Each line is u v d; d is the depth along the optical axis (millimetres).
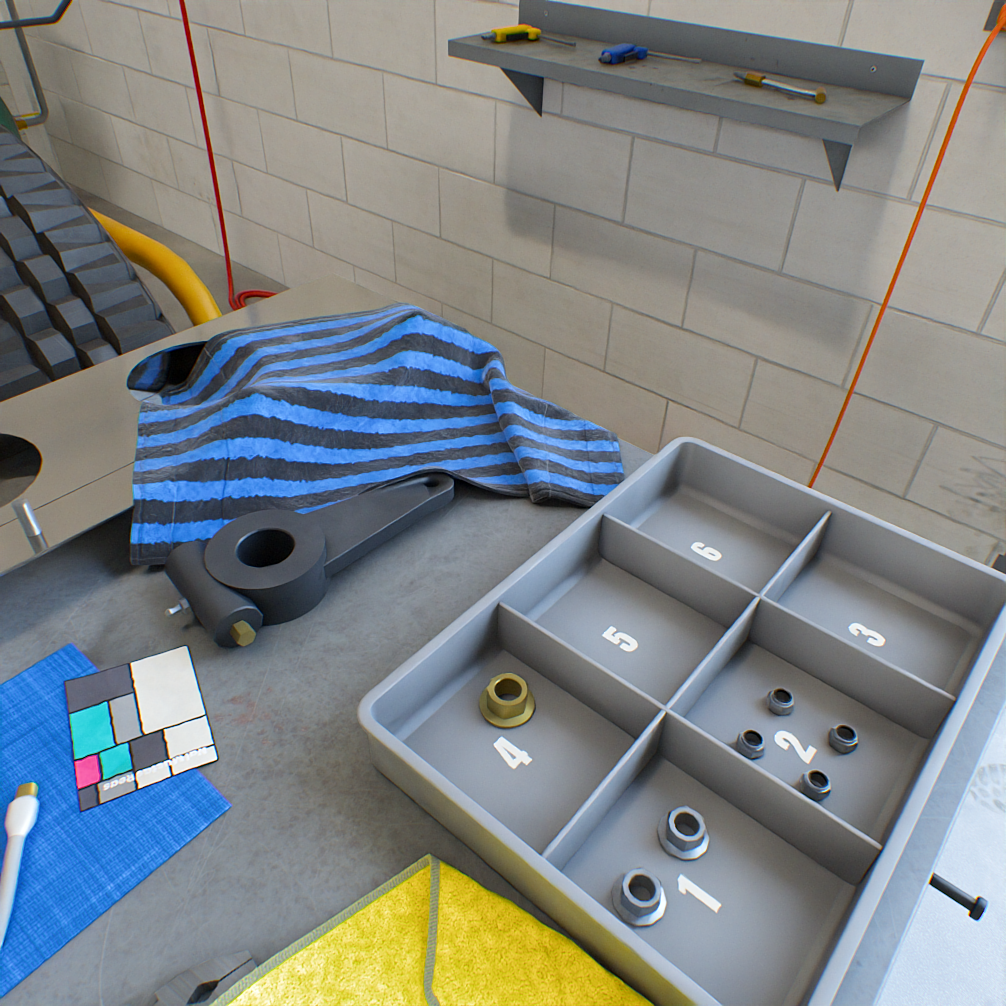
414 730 480
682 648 534
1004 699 514
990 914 1307
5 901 393
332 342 739
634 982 369
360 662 522
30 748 466
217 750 470
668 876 417
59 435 621
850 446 1822
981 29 1317
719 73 1542
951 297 1537
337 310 794
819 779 457
